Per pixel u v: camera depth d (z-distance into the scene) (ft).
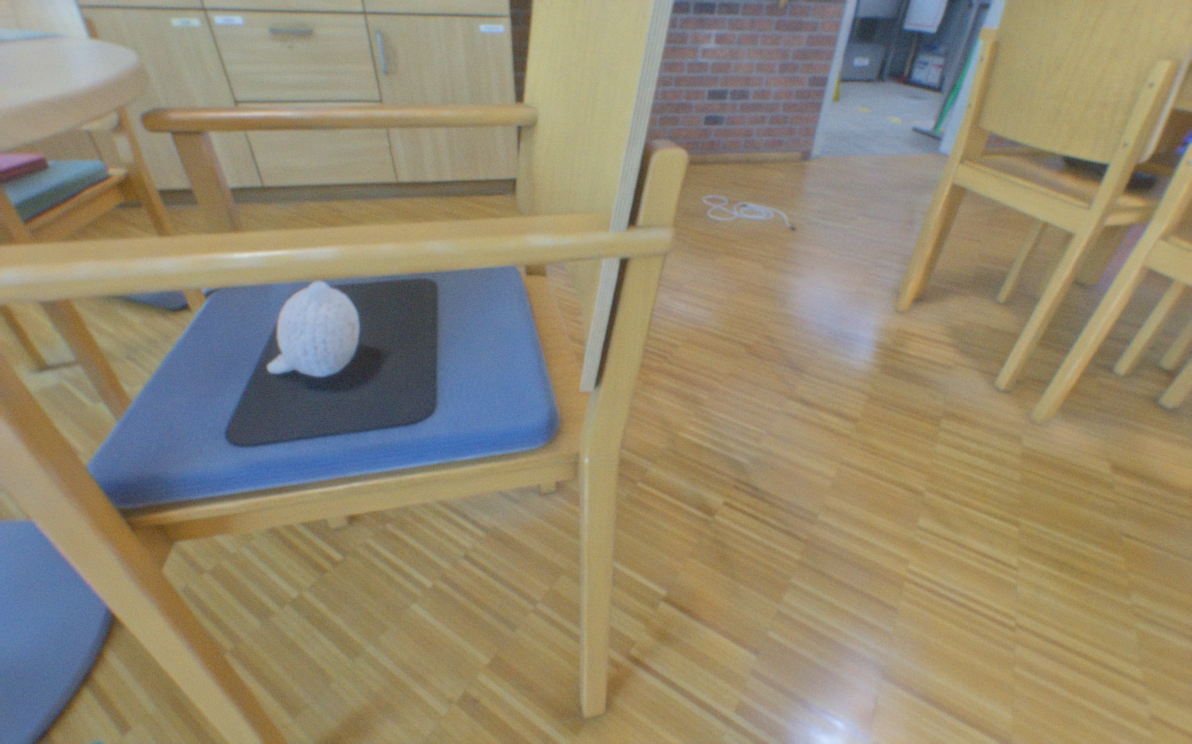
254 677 2.483
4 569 2.837
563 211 2.016
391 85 6.958
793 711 2.433
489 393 1.646
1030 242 5.344
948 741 2.353
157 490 1.339
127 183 3.676
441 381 1.688
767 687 2.514
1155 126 3.298
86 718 2.328
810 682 2.538
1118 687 2.560
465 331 1.932
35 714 2.294
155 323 4.935
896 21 20.988
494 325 1.971
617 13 1.468
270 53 6.517
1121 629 2.798
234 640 2.618
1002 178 4.268
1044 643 2.725
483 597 2.839
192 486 1.355
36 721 2.273
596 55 1.651
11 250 0.936
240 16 6.267
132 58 1.870
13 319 4.083
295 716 2.358
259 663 2.534
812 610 2.833
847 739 2.348
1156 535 3.300
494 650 2.616
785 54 9.219
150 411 1.533
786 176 9.455
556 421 1.592
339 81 6.819
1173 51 3.112
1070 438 4.008
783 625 2.762
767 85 9.449
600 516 1.619
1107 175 3.517
